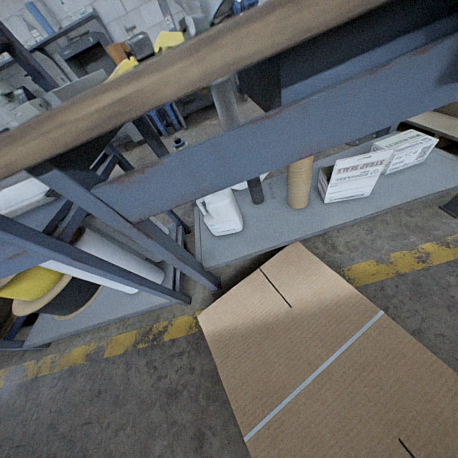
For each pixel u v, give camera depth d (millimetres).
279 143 339
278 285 751
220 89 977
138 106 220
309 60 299
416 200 692
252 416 534
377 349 541
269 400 544
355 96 299
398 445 427
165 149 839
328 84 333
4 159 236
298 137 337
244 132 309
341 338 583
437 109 1058
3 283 700
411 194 703
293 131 326
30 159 242
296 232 759
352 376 522
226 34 187
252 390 571
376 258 793
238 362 628
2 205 540
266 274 797
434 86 312
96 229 789
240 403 560
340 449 449
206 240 896
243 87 636
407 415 450
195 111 3413
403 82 296
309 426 488
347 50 298
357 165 618
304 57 294
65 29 2185
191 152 318
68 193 328
